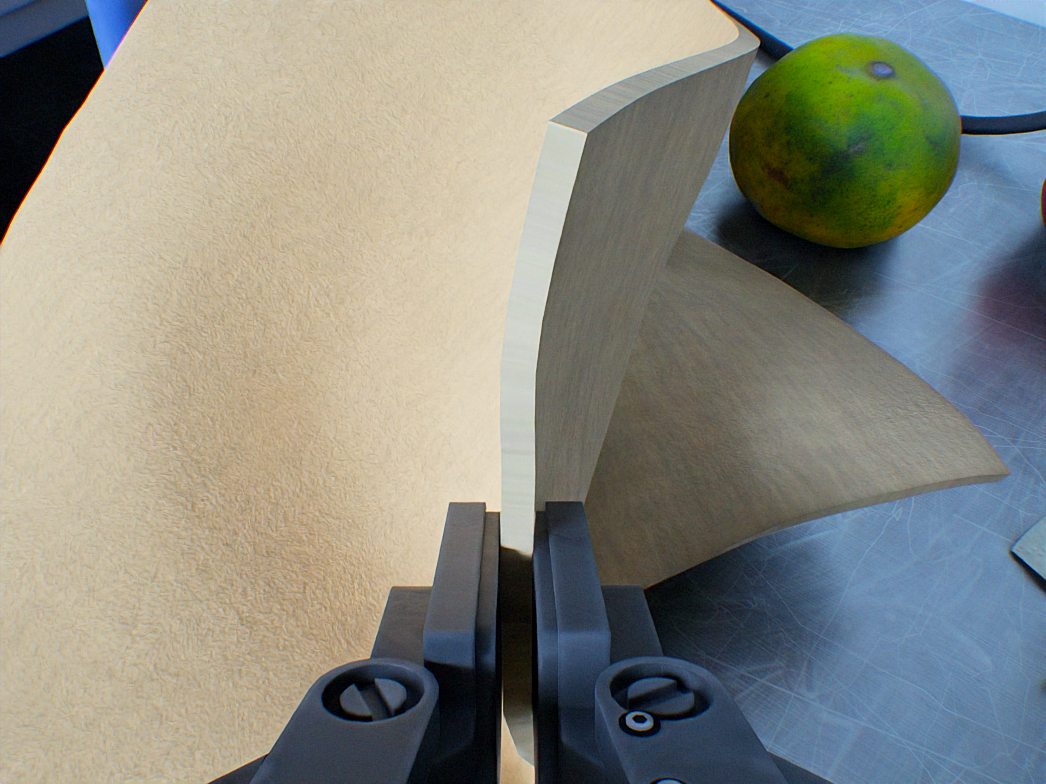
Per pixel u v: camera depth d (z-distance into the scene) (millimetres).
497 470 191
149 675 158
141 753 151
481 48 203
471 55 203
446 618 89
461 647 87
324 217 196
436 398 200
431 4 202
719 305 239
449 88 202
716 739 74
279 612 173
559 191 87
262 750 155
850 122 292
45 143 354
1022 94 412
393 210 201
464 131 203
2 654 154
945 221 351
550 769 91
